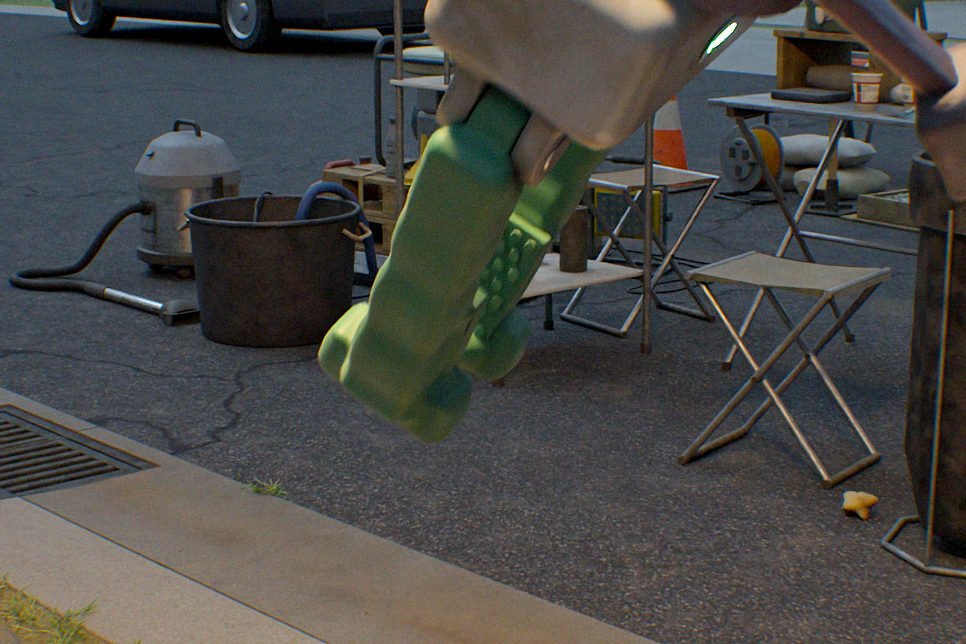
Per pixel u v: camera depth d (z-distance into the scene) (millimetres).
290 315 5197
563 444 4296
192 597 3341
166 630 3170
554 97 363
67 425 4455
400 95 4928
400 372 423
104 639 3129
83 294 5926
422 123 6639
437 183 381
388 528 3728
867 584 3402
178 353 5157
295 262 5159
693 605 3312
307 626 3220
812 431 4387
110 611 3249
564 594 3371
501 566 3514
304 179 8306
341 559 3559
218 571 3490
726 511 3820
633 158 6177
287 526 3744
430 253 394
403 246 398
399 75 4916
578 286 4961
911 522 3738
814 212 7362
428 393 435
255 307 5183
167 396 4713
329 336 443
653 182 5379
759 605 3308
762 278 4032
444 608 3313
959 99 382
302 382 4848
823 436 4345
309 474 4077
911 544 3610
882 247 4827
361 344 425
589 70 357
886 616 3247
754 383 3998
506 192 376
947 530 3478
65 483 4039
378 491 3961
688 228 5379
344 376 438
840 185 7677
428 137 6626
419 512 3825
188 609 3278
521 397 4699
